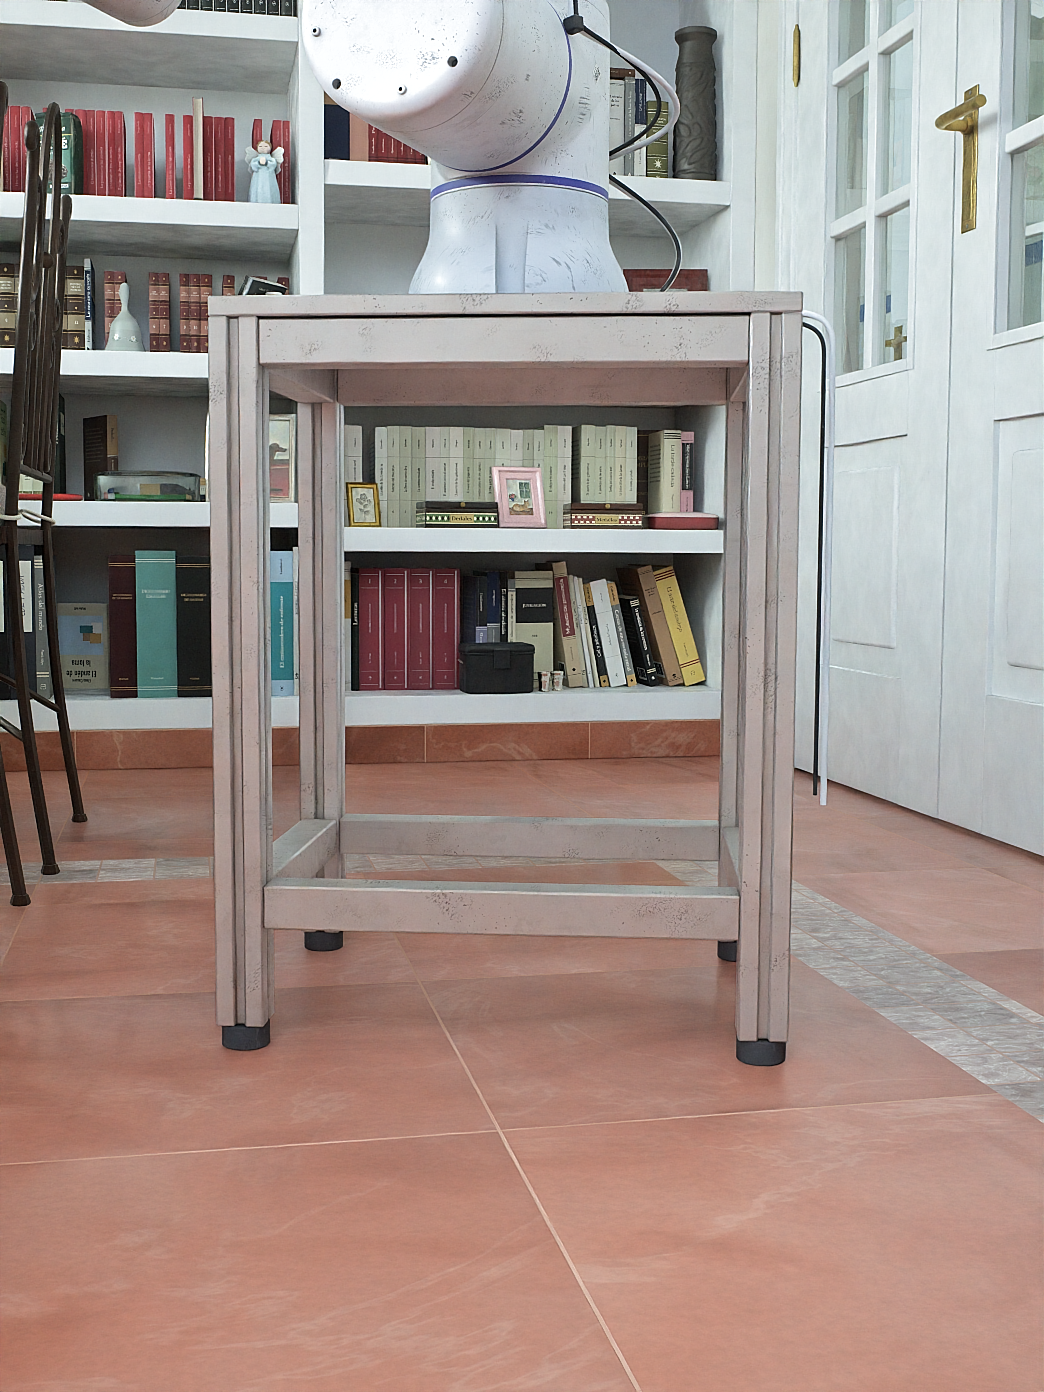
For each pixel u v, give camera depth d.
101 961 1.569
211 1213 0.973
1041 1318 0.841
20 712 1.972
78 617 3.172
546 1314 0.845
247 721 1.266
